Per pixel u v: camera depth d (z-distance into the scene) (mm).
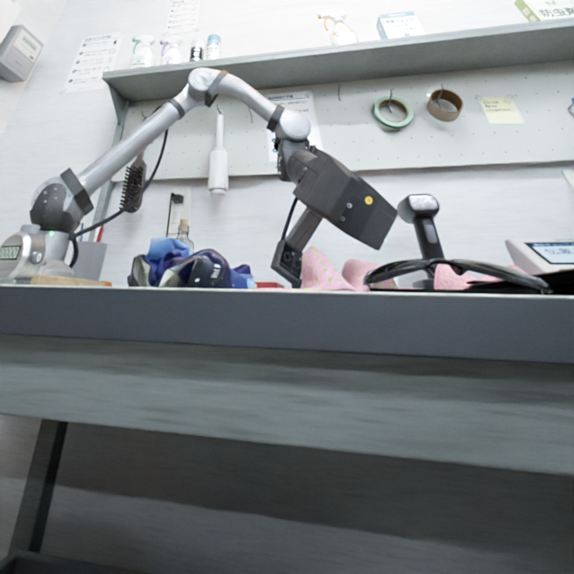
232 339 218
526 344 188
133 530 604
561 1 976
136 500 626
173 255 399
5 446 714
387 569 523
